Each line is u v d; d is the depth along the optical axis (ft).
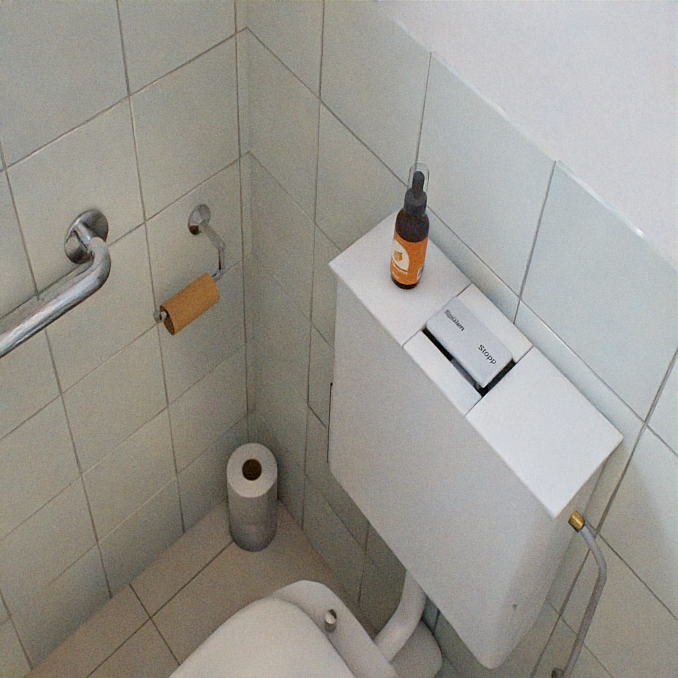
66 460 5.246
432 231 3.991
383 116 3.938
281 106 4.586
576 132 3.131
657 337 3.184
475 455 3.558
